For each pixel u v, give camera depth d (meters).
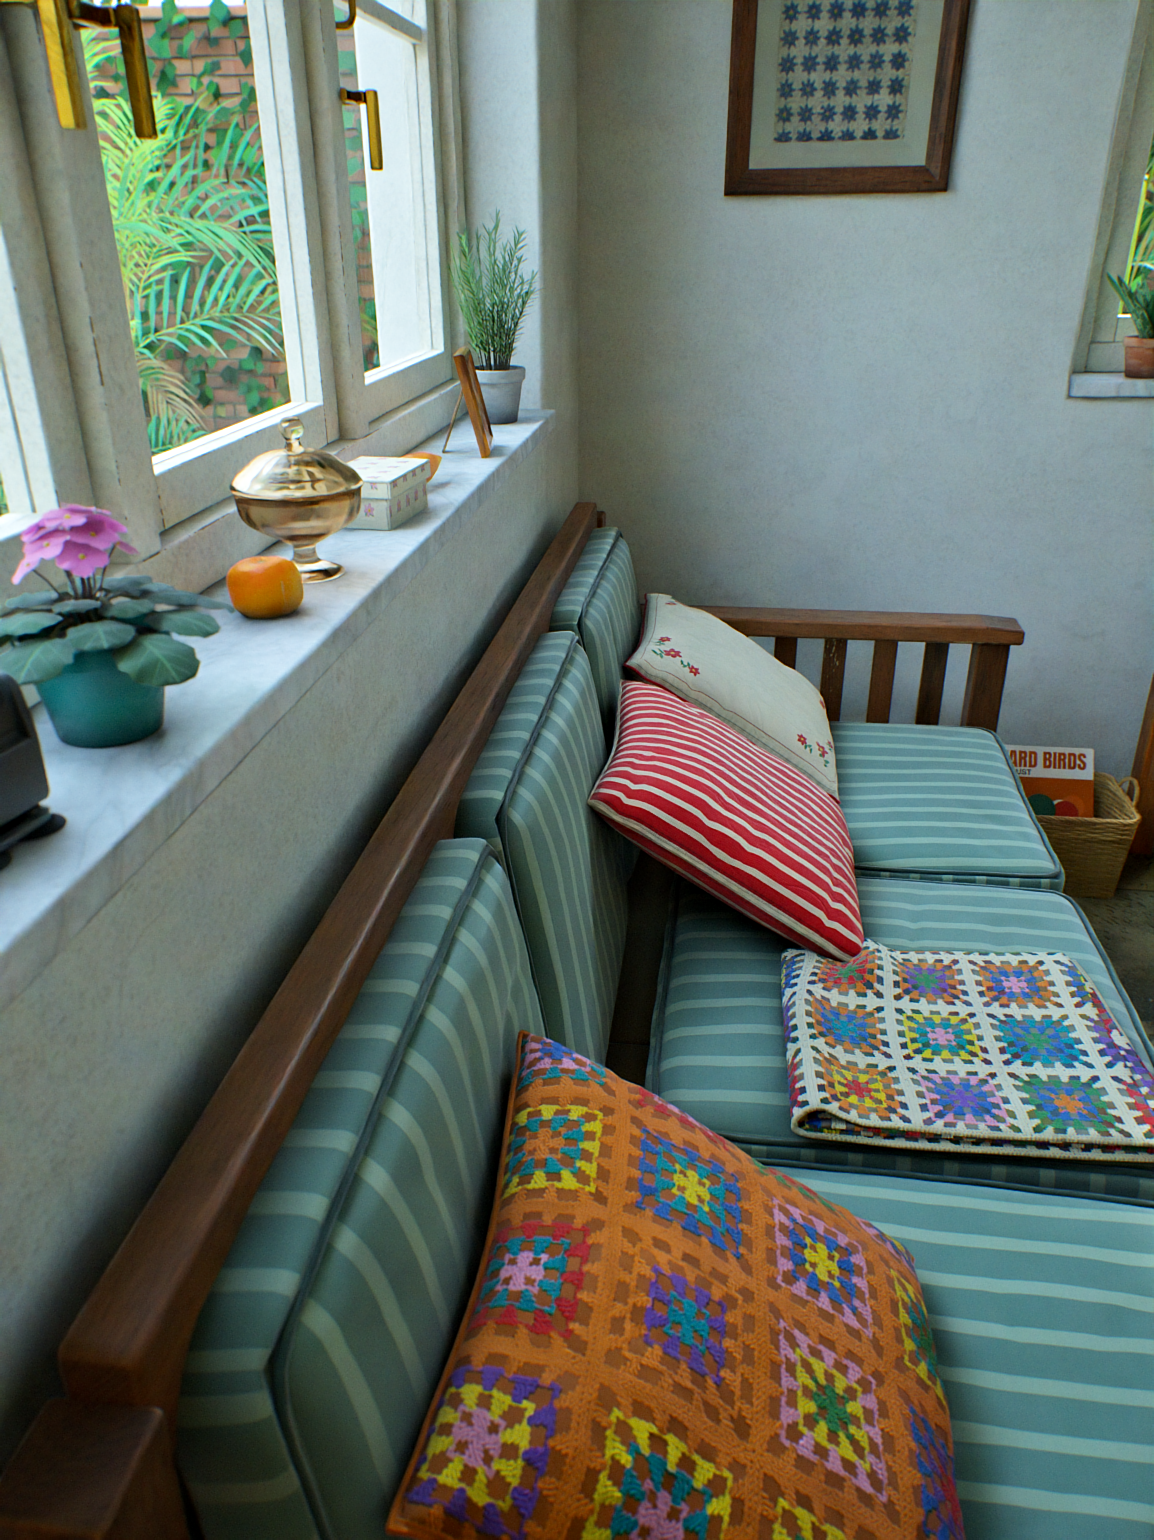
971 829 1.860
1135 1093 1.269
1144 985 2.210
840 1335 0.853
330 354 1.420
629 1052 1.571
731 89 2.212
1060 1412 0.966
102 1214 0.682
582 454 2.554
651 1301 0.773
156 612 0.740
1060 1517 0.885
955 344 2.363
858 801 1.958
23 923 0.560
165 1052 0.749
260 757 0.876
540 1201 0.837
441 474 1.551
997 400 2.396
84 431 0.895
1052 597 2.548
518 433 1.847
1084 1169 1.223
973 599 2.572
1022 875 1.763
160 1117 0.747
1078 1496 0.901
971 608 2.581
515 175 1.934
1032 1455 0.930
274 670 0.874
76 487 0.889
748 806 1.530
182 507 1.059
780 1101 1.297
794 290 2.361
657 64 2.230
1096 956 1.564
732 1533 0.697
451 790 1.132
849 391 2.426
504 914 1.051
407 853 0.992
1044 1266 1.092
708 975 1.512
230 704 0.813
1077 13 2.114
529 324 2.029
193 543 1.036
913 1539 0.758
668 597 2.191
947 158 2.211
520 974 1.080
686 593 2.654
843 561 2.575
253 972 0.885
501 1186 0.871
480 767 1.225
